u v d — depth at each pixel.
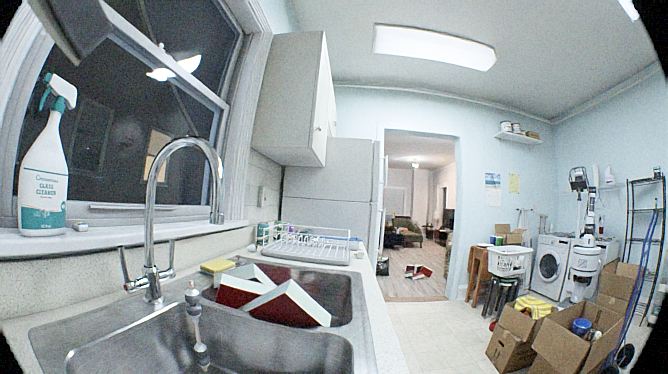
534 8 0.659
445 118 2.305
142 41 0.337
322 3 1.270
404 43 1.458
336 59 2.040
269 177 1.289
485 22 1.070
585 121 1.300
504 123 2.048
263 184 1.201
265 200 1.174
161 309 0.289
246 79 0.902
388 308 2.022
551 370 0.334
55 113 0.133
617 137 0.729
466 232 2.152
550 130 2.074
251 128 0.957
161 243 0.448
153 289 0.303
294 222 1.474
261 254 0.854
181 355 0.296
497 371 0.736
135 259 0.351
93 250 0.243
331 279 0.706
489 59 1.337
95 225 0.281
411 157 6.096
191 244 0.578
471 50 1.339
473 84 2.010
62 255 0.158
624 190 0.655
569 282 1.126
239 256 0.705
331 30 1.593
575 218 1.559
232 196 0.863
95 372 0.085
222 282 0.420
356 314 0.413
